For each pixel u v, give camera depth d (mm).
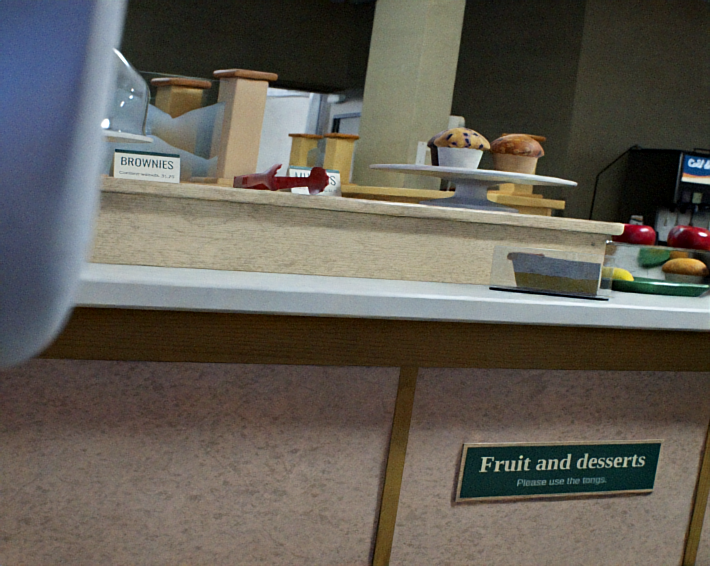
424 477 1664
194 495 1514
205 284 1419
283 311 1466
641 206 8929
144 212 1649
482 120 9783
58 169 337
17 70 337
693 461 1887
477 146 1934
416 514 1666
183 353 1479
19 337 351
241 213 1712
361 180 6995
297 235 1756
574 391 1760
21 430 1405
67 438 1431
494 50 9716
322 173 1750
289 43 10952
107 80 346
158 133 3932
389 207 1799
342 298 1500
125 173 1830
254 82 3737
